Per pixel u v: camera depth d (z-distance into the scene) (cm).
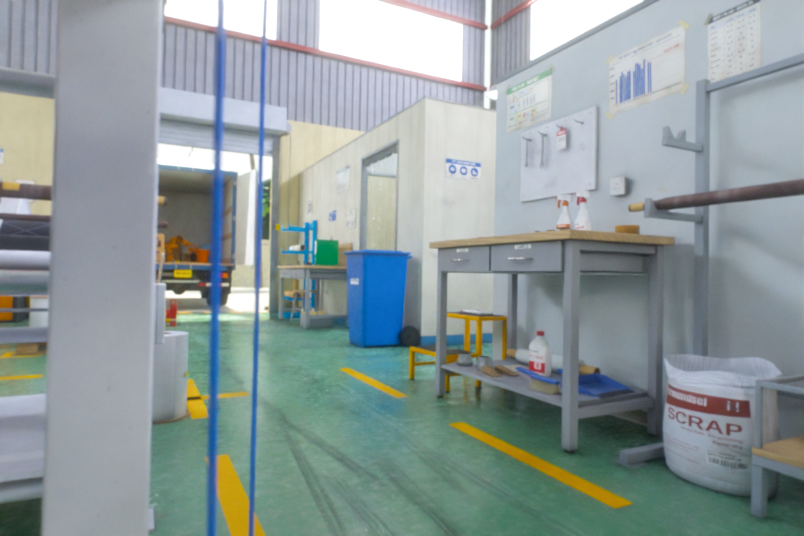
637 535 139.5
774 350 194.4
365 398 286.4
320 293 776.3
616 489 169.5
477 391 308.9
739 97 208.1
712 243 216.5
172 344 236.7
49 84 127.9
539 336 261.6
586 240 208.5
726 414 166.7
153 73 70.1
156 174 70.4
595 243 210.6
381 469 183.0
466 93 1069.0
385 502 156.7
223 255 1062.8
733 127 209.9
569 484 172.8
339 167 714.5
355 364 392.4
